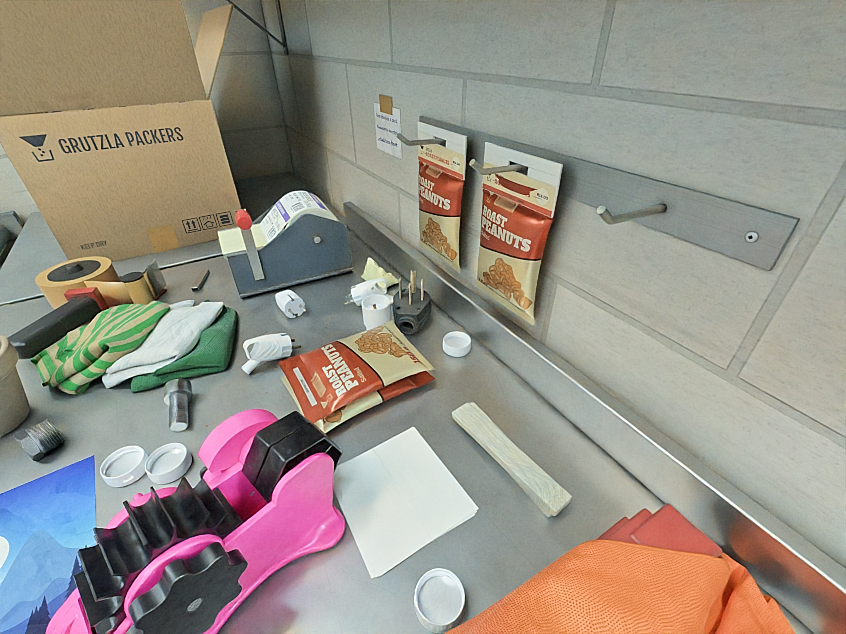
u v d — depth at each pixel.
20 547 0.372
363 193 0.923
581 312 0.467
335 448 0.372
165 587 0.245
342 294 0.725
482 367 0.564
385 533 0.377
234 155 1.281
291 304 0.652
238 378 0.551
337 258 0.760
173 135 0.789
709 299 0.340
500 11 0.434
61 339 0.627
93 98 0.702
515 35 0.427
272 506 0.316
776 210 0.283
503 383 0.538
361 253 0.858
